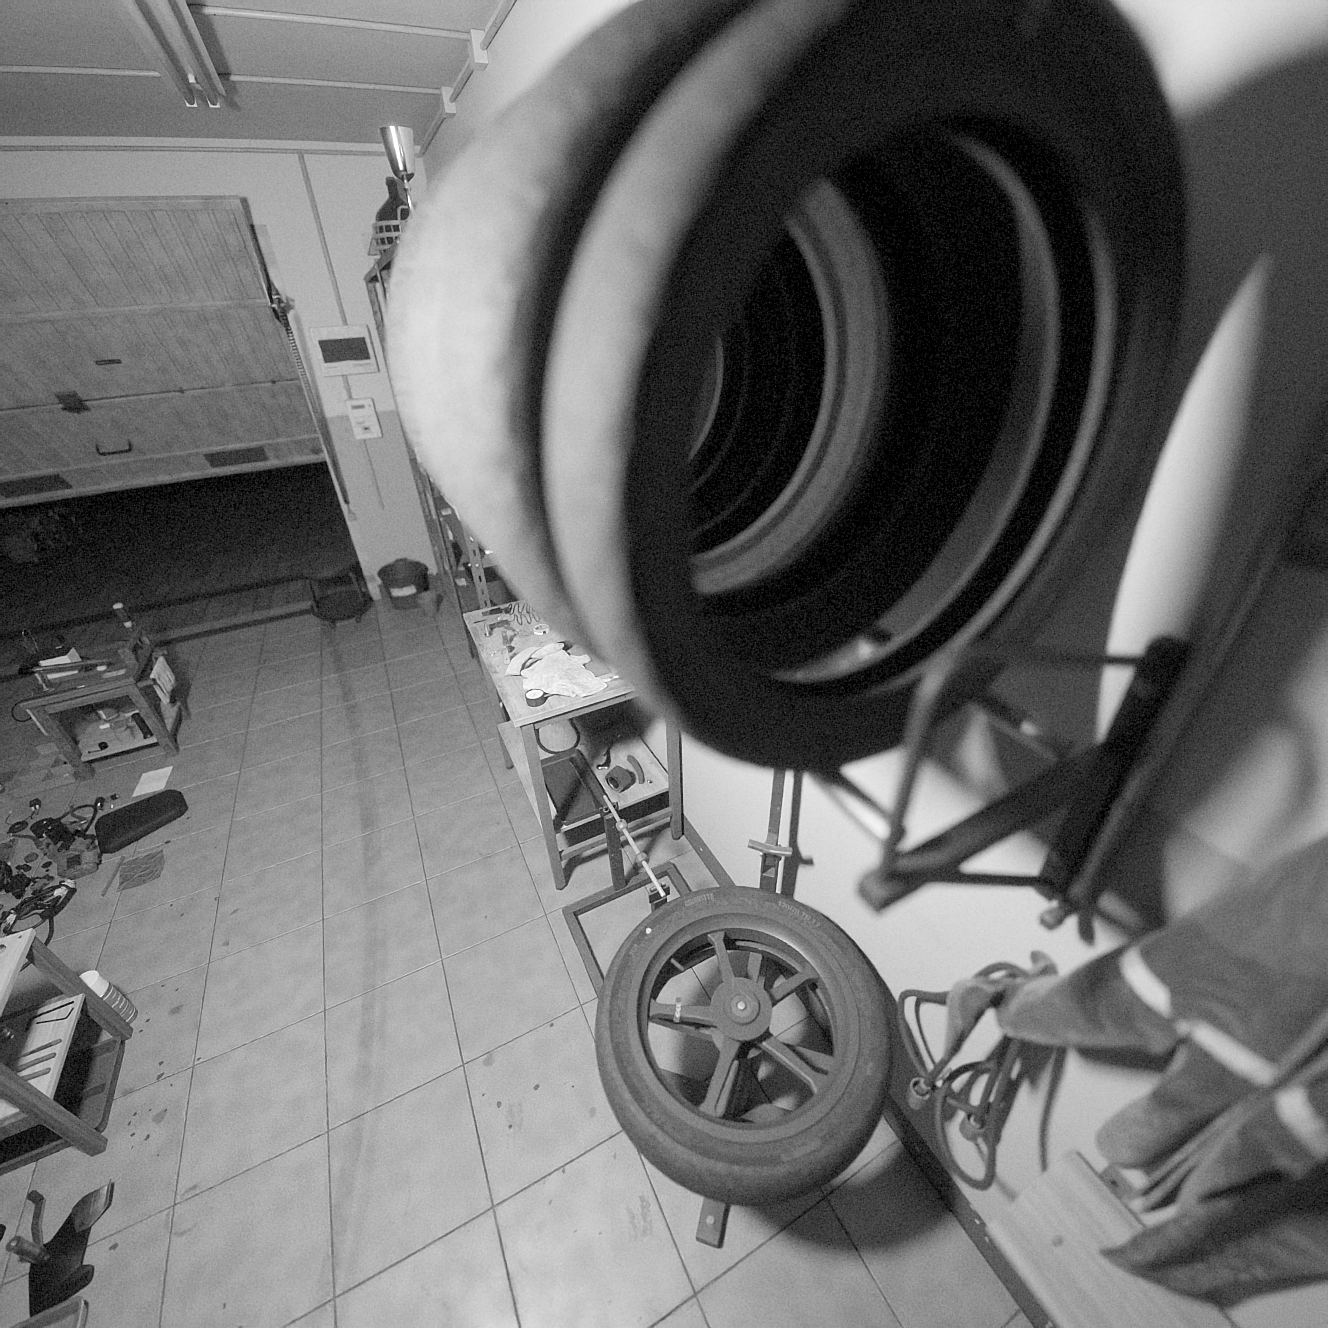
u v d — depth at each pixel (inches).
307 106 92.13
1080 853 28.40
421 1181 51.35
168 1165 52.25
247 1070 59.38
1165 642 22.47
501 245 14.42
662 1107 39.59
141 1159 52.61
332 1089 57.85
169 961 69.90
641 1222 48.67
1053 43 12.46
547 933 72.43
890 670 26.49
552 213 14.16
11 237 94.46
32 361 115.80
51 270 101.93
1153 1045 22.54
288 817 90.25
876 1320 43.07
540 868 80.94
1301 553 18.21
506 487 17.04
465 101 84.19
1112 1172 31.81
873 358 29.34
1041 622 23.67
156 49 60.20
